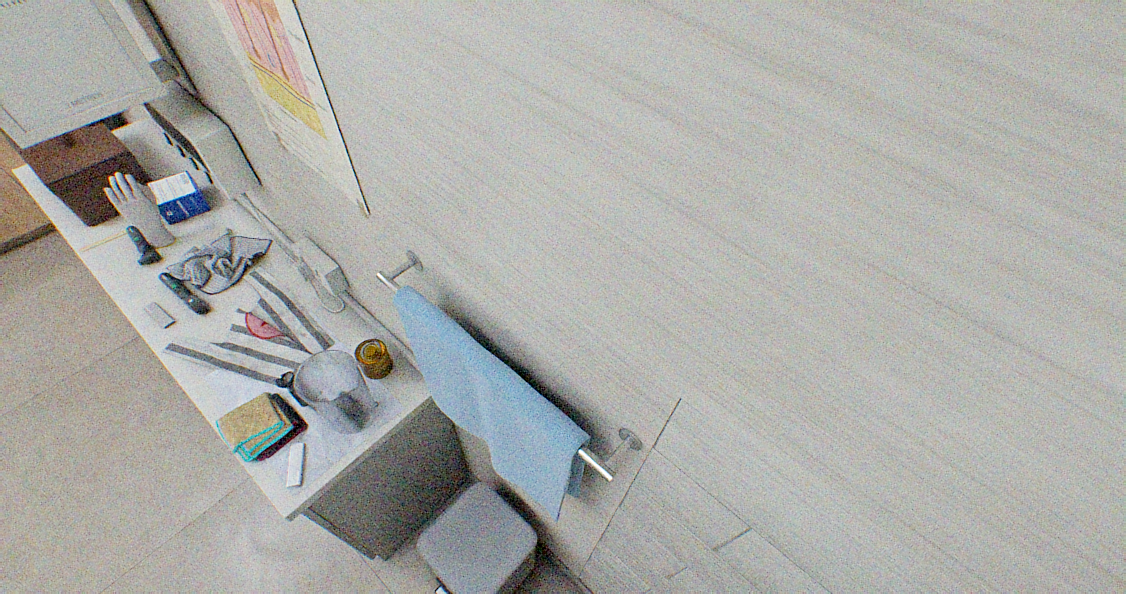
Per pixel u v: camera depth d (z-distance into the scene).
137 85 0.989
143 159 1.674
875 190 0.268
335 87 0.642
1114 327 0.233
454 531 1.391
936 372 0.309
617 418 0.671
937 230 0.259
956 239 0.256
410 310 0.762
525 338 0.719
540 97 0.398
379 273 0.805
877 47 0.229
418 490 1.566
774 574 0.636
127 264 1.424
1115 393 0.249
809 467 0.453
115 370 2.054
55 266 2.331
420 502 1.642
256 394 1.224
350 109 0.651
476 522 1.408
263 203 1.416
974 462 0.330
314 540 1.739
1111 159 0.200
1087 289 0.231
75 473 1.817
